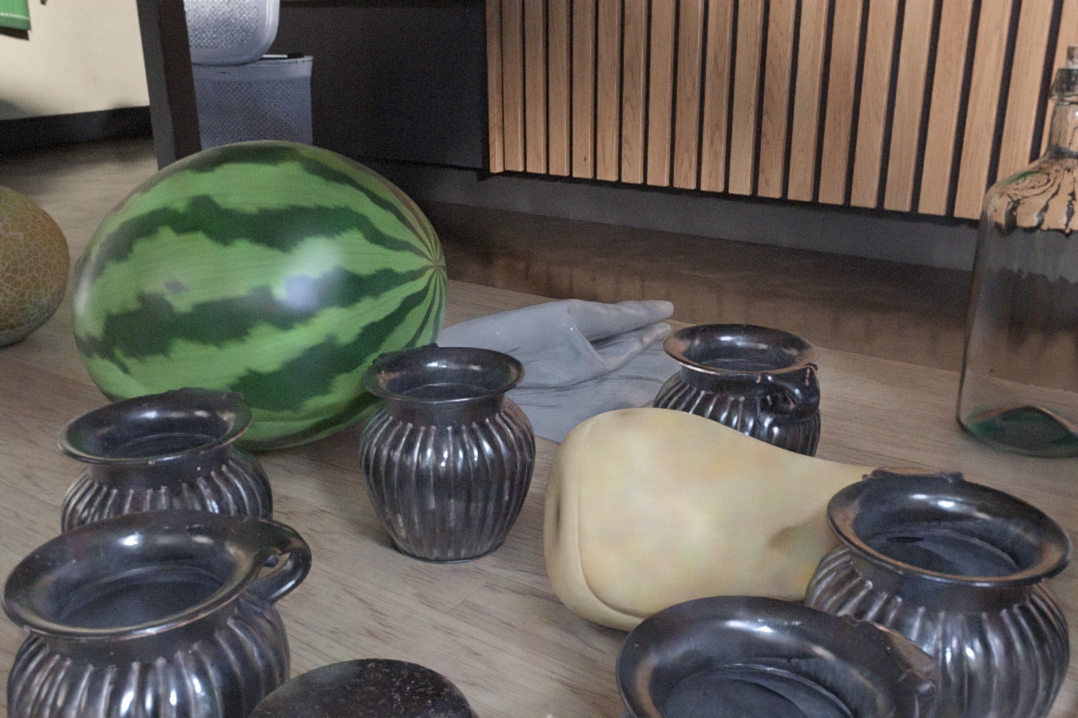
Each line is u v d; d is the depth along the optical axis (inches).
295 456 25.66
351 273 22.15
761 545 17.01
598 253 78.84
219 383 22.31
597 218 89.57
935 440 26.29
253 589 14.56
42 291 32.92
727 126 79.25
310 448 26.11
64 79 140.95
